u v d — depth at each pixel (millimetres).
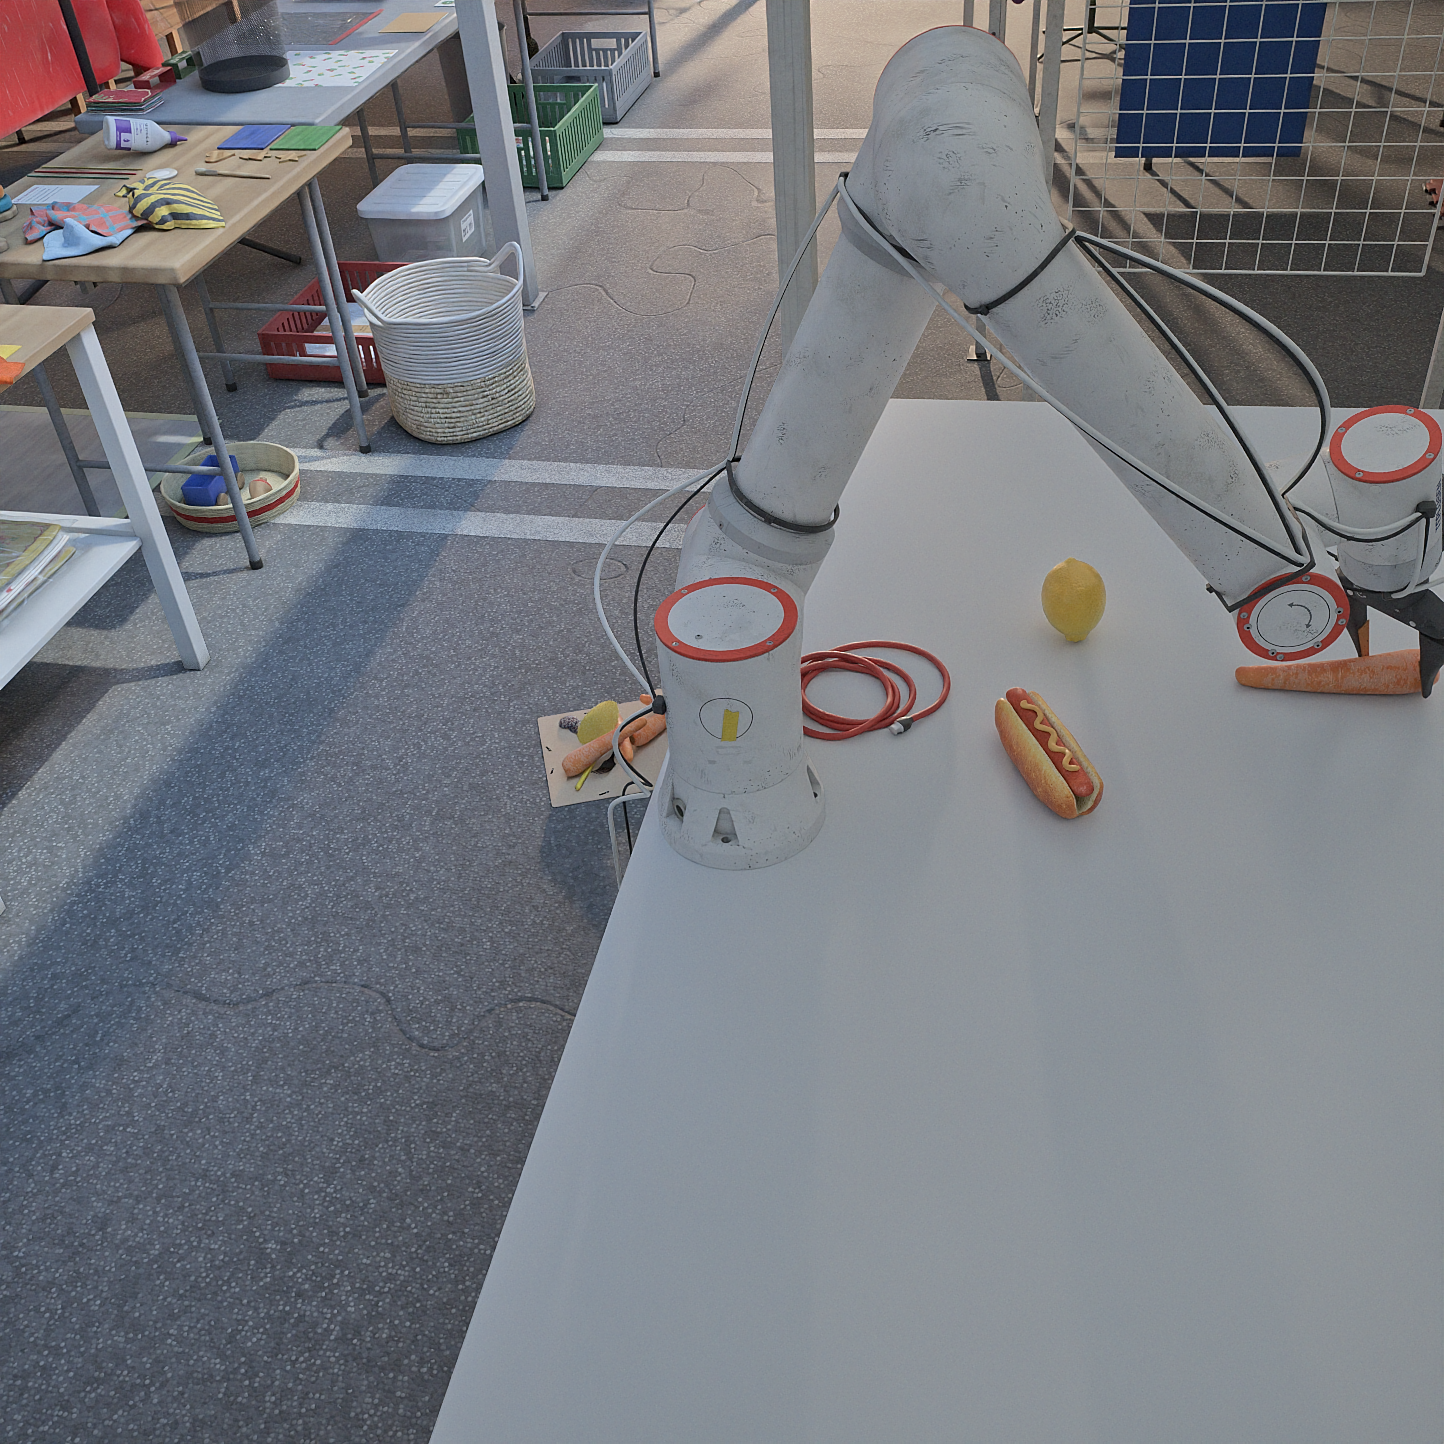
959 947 1206
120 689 3071
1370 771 1337
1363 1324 943
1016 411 1906
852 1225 1018
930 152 984
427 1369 1888
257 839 2685
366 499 3621
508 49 6670
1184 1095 1082
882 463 1826
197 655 3085
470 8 3961
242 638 3188
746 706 1204
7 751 2934
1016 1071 1108
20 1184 2146
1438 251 4319
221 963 2453
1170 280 4299
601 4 7179
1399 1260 975
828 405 1200
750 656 1175
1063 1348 942
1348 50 5820
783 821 1280
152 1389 1894
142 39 5697
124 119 3296
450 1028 2313
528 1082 2223
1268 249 4419
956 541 1678
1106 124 5372
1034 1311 962
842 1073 1116
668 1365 950
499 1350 965
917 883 1265
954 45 1078
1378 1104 1067
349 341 3956
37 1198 2126
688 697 1209
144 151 3347
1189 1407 909
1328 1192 1015
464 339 3640
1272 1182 1024
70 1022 2377
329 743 2887
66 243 2916
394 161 5577
